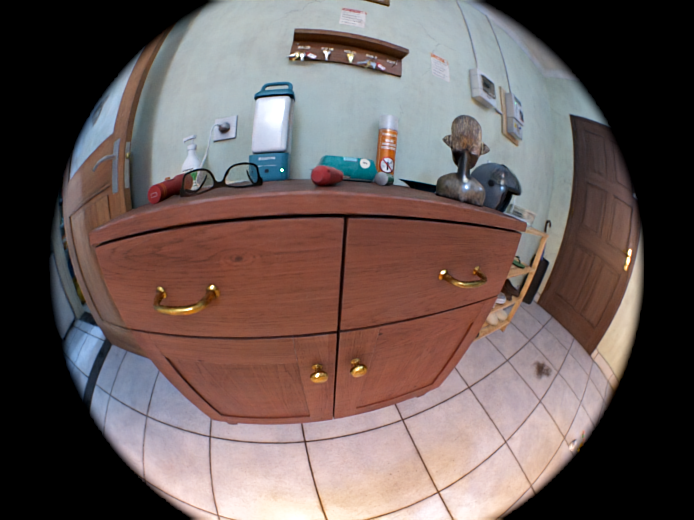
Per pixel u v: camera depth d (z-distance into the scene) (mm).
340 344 305
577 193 680
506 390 608
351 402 447
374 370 393
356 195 196
